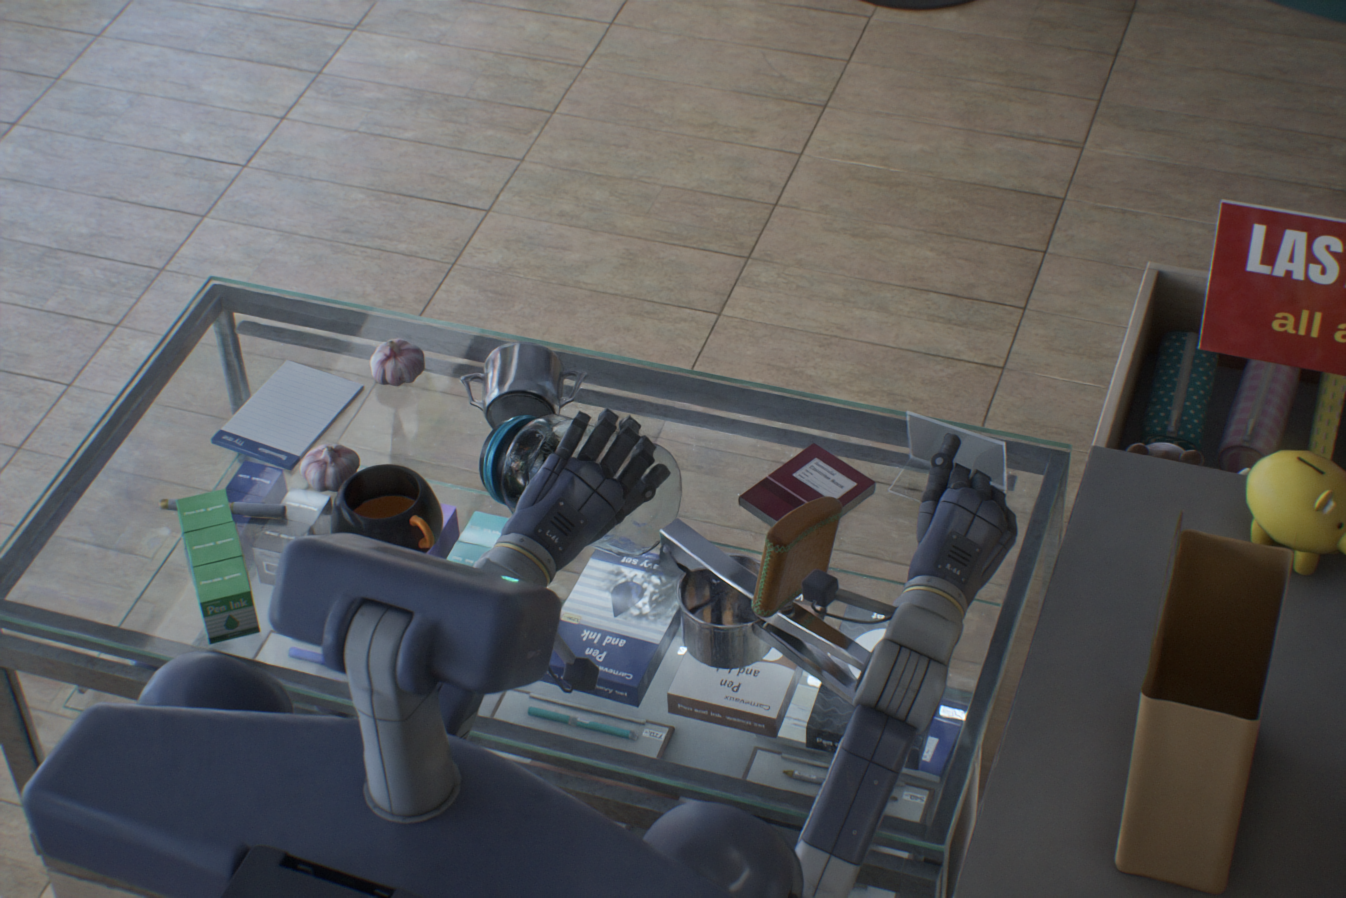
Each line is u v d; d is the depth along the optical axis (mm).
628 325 4087
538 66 4707
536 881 1584
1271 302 2423
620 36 4779
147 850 1633
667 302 4131
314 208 4376
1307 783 2156
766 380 3966
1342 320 2409
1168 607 2085
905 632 2022
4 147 4560
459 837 1614
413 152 4499
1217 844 2020
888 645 2005
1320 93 4540
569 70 4692
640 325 4086
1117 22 4753
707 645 2265
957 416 3881
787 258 4212
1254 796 2147
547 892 1577
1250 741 1922
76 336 4118
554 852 1601
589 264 4220
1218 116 4495
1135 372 2945
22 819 3316
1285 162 4377
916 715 1986
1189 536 2076
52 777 1666
